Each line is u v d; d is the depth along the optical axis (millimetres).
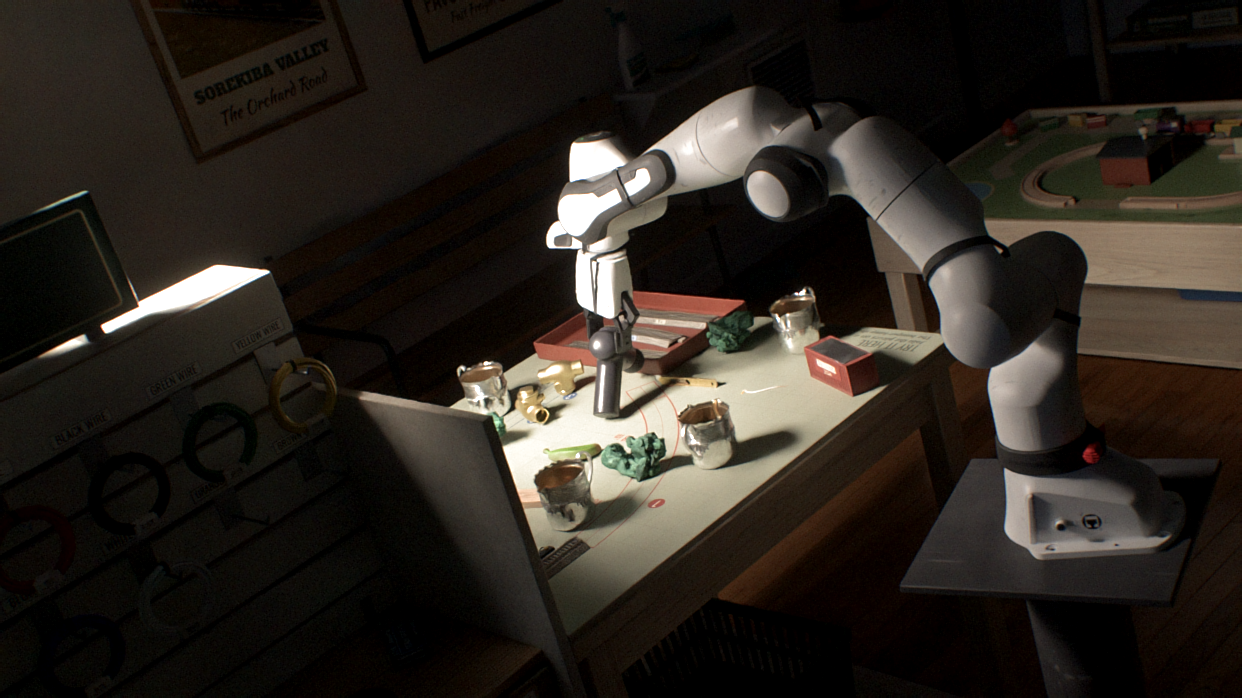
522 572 2021
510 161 4759
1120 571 2021
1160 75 6248
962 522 2223
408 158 4593
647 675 2957
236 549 2133
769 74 5554
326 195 4420
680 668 3135
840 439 2396
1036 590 2031
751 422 2480
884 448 2522
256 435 2057
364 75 4466
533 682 2063
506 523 1992
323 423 2115
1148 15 5964
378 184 4532
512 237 4741
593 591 2143
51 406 1934
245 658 2151
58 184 3915
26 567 1936
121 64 3992
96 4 3938
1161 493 2088
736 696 2992
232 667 2139
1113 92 6139
